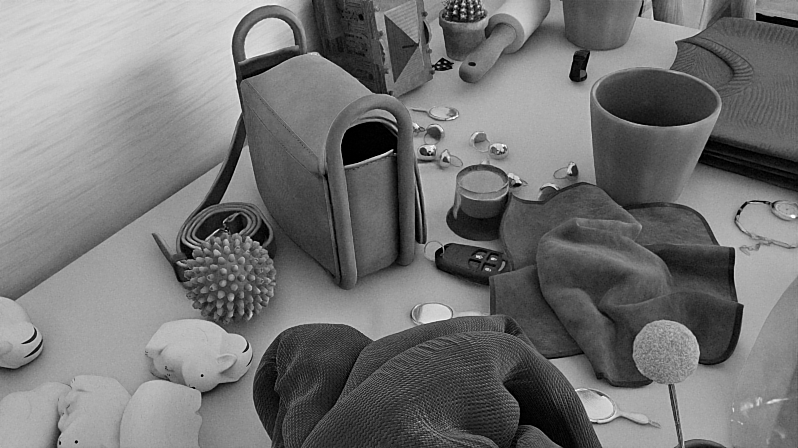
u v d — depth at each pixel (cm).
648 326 37.0
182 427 47.4
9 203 62.1
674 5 100.3
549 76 89.3
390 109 52.8
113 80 66.6
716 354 54.4
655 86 70.1
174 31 70.3
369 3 78.8
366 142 67.9
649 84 70.1
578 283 58.1
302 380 43.8
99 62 64.8
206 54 74.5
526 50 94.8
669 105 70.3
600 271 57.4
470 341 39.2
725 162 73.0
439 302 60.1
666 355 35.6
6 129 59.8
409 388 35.6
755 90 77.4
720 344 54.5
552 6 105.0
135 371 56.1
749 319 58.0
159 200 75.8
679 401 52.2
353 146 70.5
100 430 47.2
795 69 80.8
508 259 62.3
